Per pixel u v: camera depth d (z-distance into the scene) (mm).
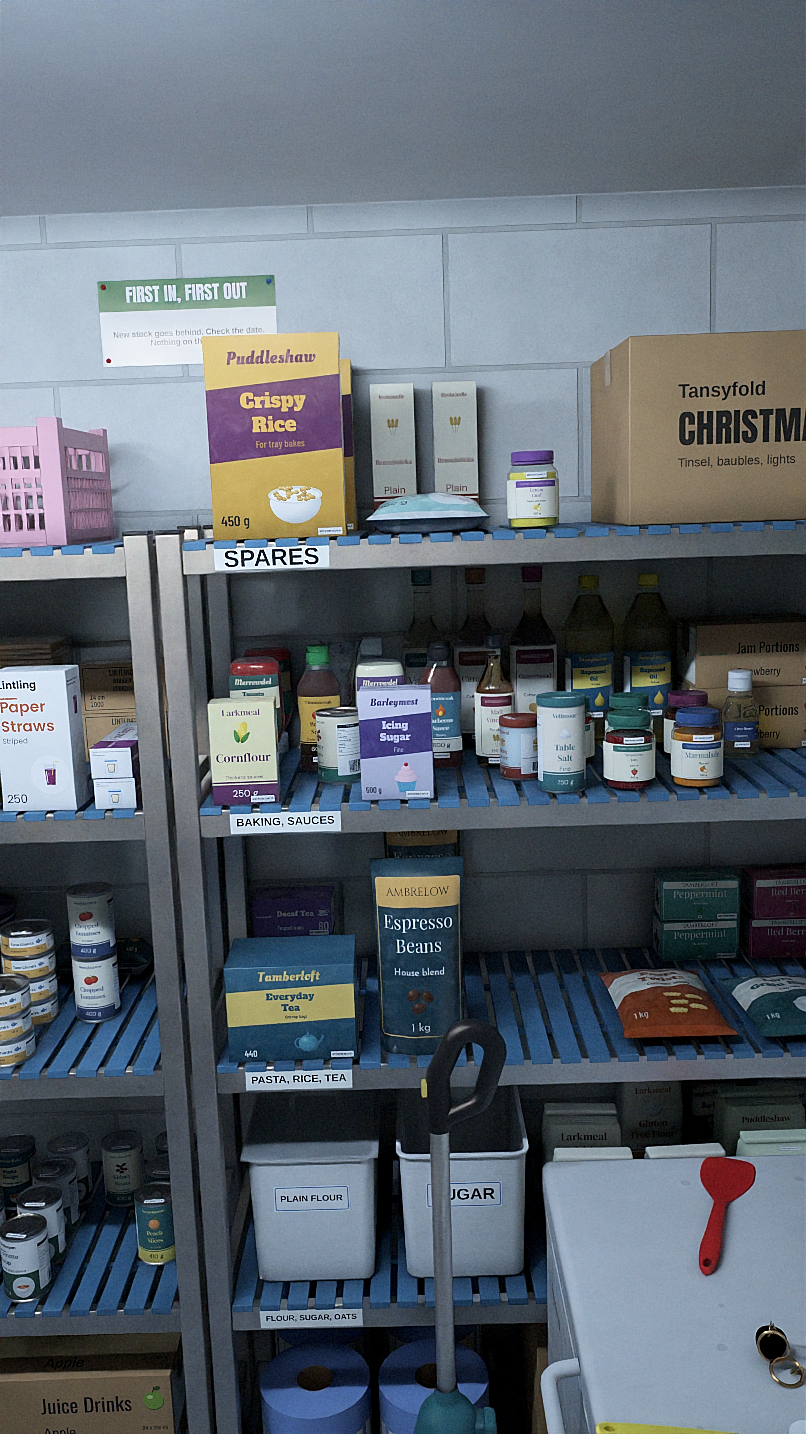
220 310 2074
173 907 1791
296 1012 1835
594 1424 1293
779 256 2053
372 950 2277
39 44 1310
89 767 2077
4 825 1774
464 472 2060
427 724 1754
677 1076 1835
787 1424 1267
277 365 1699
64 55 1344
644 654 2075
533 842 2237
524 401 2098
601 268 2058
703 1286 1492
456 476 2061
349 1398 2000
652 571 2148
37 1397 1981
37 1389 1978
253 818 1768
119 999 2039
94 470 1953
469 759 2034
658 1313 1445
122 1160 2176
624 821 1765
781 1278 1502
